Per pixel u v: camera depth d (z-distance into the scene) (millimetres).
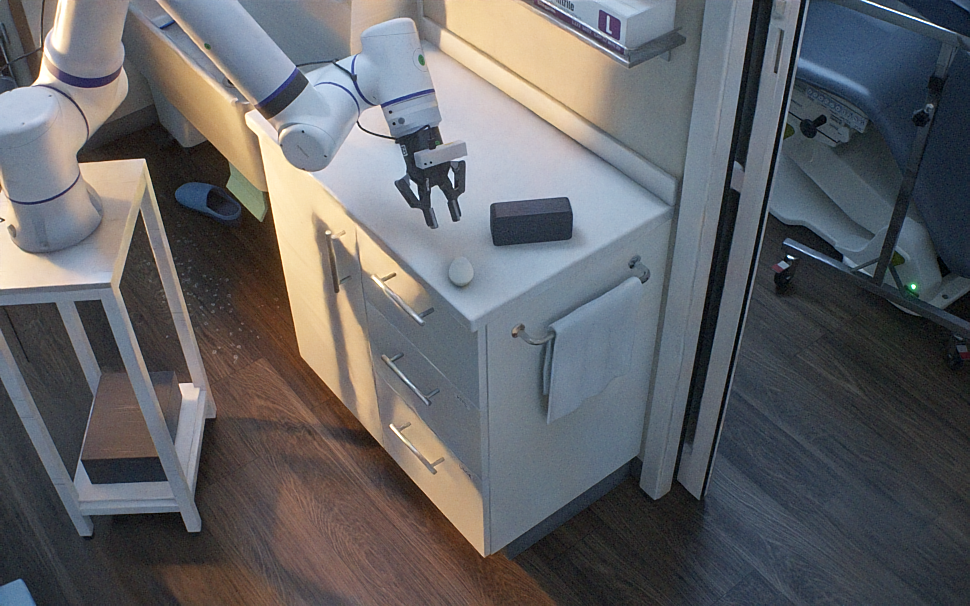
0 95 1980
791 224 3400
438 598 2469
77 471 2585
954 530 2552
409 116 1828
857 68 2999
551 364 2048
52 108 1945
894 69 2998
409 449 2507
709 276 2179
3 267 2043
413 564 2538
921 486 2653
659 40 1828
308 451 2794
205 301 3216
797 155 3386
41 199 2009
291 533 2608
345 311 2439
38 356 3062
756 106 1880
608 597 2459
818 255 3083
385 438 2618
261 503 2675
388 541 2587
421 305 2066
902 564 2489
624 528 2597
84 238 2098
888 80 2962
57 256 2062
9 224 2071
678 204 2080
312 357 2816
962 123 2992
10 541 2593
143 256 3374
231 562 2548
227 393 2946
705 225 2040
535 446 2279
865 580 2462
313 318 2658
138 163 2278
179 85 2731
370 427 2677
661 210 2071
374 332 2345
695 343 2295
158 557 2559
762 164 1936
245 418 2879
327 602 2465
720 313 2238
